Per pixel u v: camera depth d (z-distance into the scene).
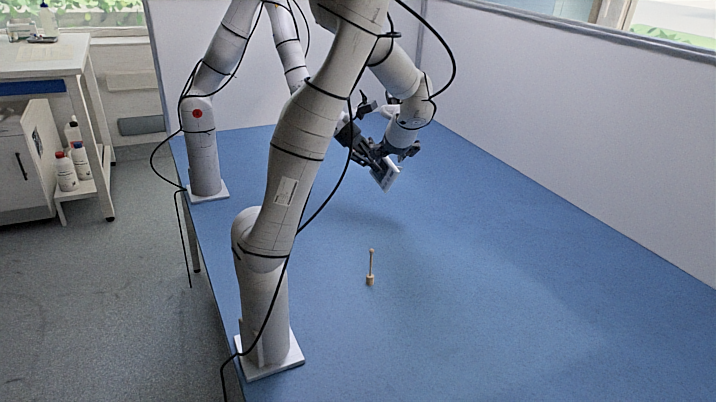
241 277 0.846
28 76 2.086
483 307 1.118
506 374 0.950
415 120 0.935
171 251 2.382
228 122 1.998
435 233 1.386
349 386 0.907
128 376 1.723
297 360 0.940
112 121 3.106
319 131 0.710
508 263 1.274
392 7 2.078
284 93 2.047
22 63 2.164
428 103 0.926
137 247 2.398
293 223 0.775
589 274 1.249
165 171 3.138
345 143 1.331
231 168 1.694
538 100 1.636
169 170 3.154
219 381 1.720
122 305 2.035
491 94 1.847
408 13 2.126
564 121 1.552
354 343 1.001
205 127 1.376
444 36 2.052
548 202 1.582
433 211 1.496
